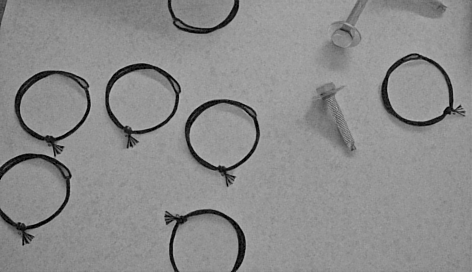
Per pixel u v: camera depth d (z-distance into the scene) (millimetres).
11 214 565
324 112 589
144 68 593
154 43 602
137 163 576
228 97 591
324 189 573
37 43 601
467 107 592
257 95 592
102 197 569
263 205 569
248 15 610
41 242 560
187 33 605
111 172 574
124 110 587
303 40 605
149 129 581
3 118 584
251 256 559
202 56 600
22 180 572
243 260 556
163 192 571
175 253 559
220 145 581
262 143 582
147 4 611
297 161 578
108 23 606
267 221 566
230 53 601
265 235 563
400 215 569
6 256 557
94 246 559
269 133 584
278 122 586
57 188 570
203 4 611
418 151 582
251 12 610
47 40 601
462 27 609
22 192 569
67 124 583
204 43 603
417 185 575
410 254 561
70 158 576
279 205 569
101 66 596
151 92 591
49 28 604
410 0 615
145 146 580
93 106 588
